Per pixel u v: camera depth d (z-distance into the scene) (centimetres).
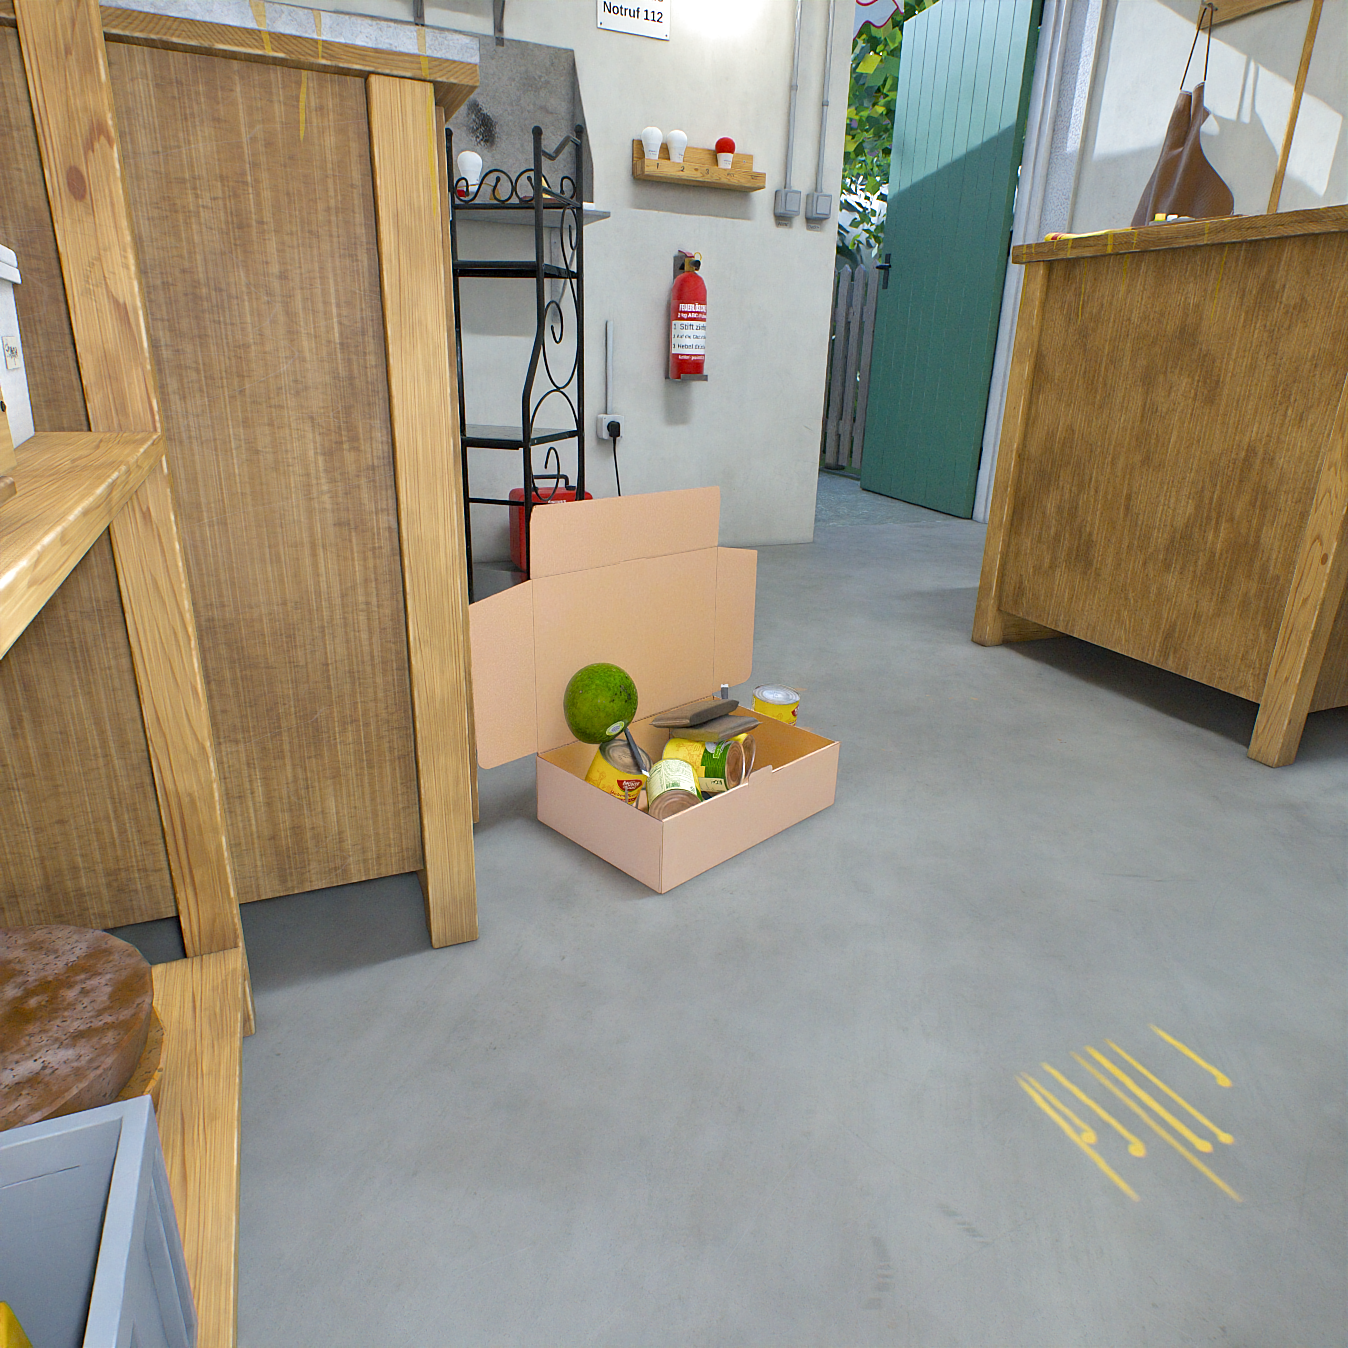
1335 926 106.9
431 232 75.5
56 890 81.7
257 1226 66.4
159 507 67.8
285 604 81.9
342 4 217.1
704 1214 68.5
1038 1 316.3
